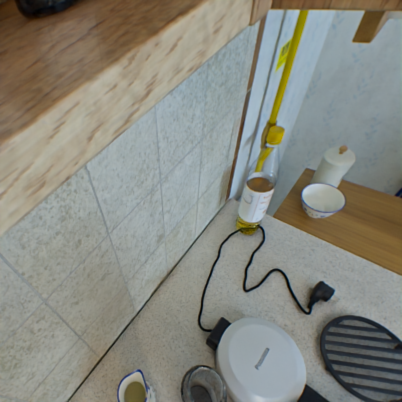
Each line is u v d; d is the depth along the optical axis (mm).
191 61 91
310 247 665
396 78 791
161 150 406
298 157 1153
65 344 454
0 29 122
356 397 478
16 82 75
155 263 600
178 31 79
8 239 266
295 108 973
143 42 73
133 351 607
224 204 839
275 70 633
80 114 66
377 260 612
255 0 103
